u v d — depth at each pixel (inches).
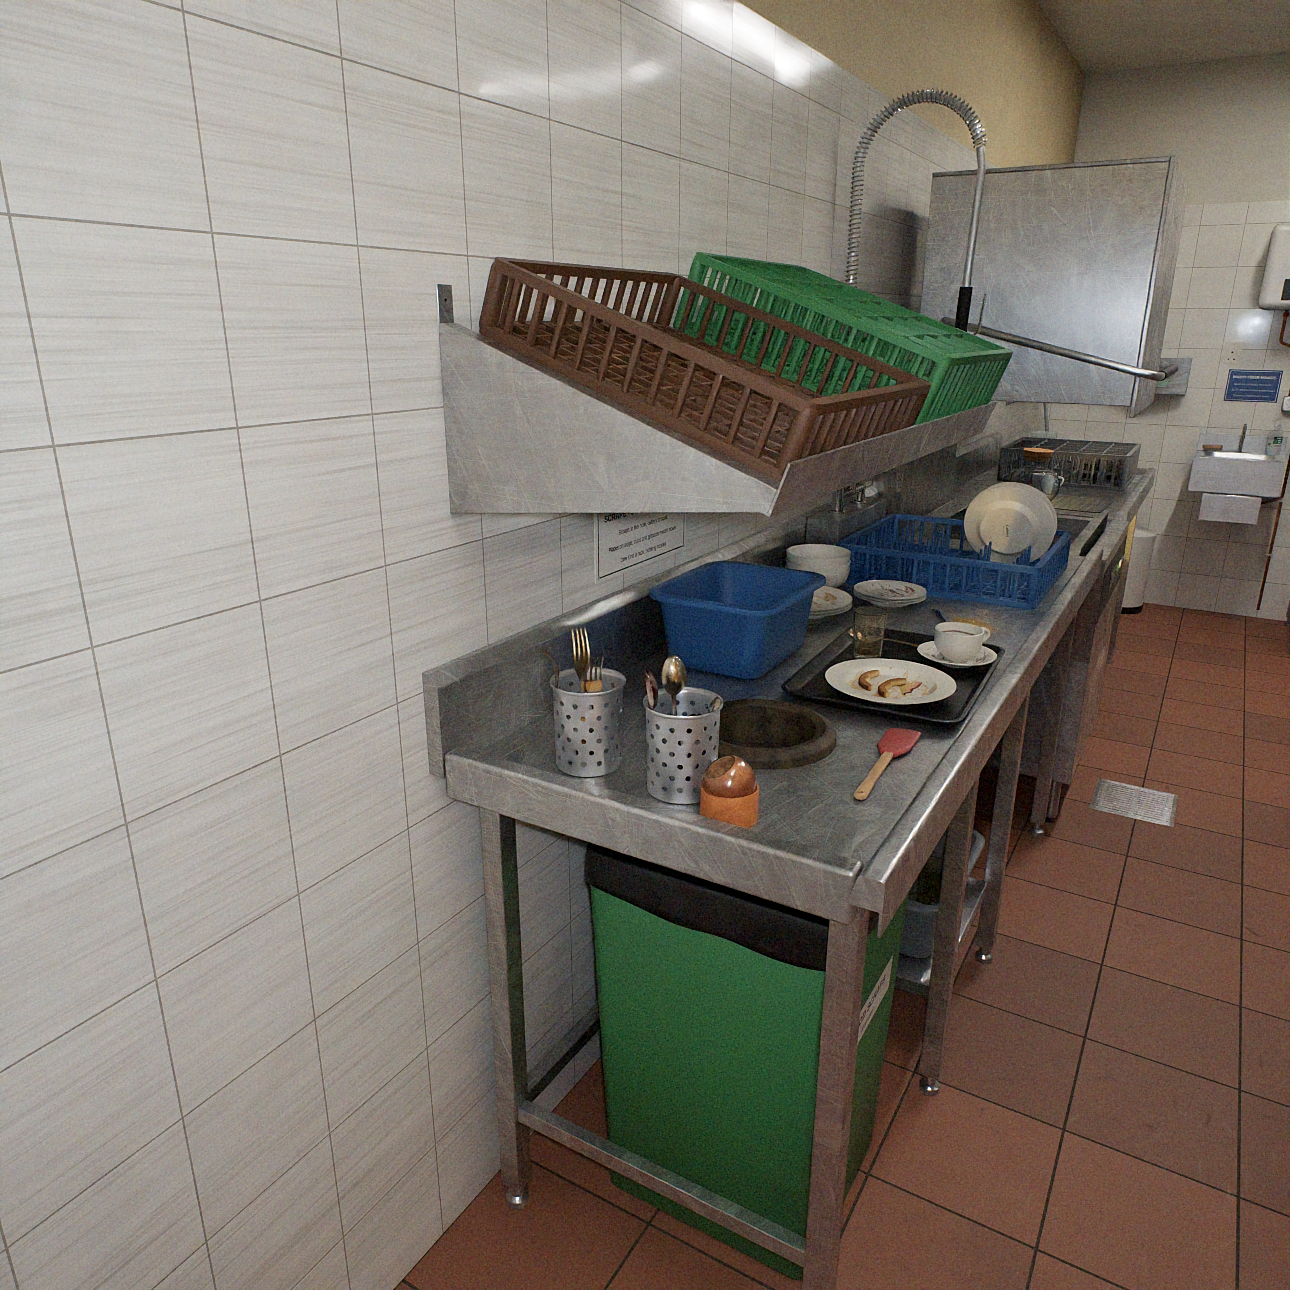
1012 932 98.86
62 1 33.24
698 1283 62.54
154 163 36.88
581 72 57.95
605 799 50.32
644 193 65.90
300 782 48.26
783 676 71.24
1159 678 170.29
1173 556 211.32
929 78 113.17
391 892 55.50
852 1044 49.38
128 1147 43.16
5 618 34.98
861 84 95.64
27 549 35.24
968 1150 72.73
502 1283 62.46
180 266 38.44
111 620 38.42
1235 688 165.80
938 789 51.52
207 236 39.22
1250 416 197.10
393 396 49.32
